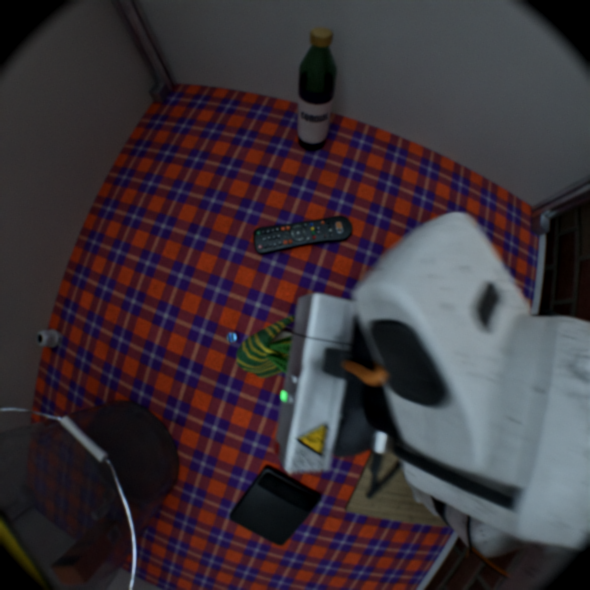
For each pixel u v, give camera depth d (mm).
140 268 493
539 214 482
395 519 433
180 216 504
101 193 512
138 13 315
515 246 503
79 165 425
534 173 420
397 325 64
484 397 59
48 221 403
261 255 496
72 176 420
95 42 299
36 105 268
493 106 338
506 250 501
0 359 355
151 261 495
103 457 262
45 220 395
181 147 522
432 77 346
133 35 356
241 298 488
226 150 520
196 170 515
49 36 213
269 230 483
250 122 528
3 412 368
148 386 470
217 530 439
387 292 62
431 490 77
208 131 526
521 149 387
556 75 216
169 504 444
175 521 440
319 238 480
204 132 526
